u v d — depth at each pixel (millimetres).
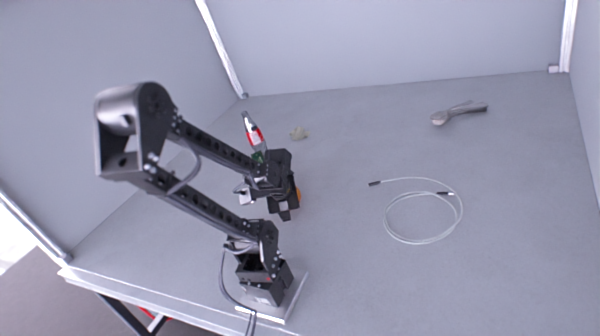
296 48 1704
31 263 2602
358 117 1454
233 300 782
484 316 682
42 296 2263
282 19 1641
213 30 1807
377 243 898
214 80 1861
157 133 505
